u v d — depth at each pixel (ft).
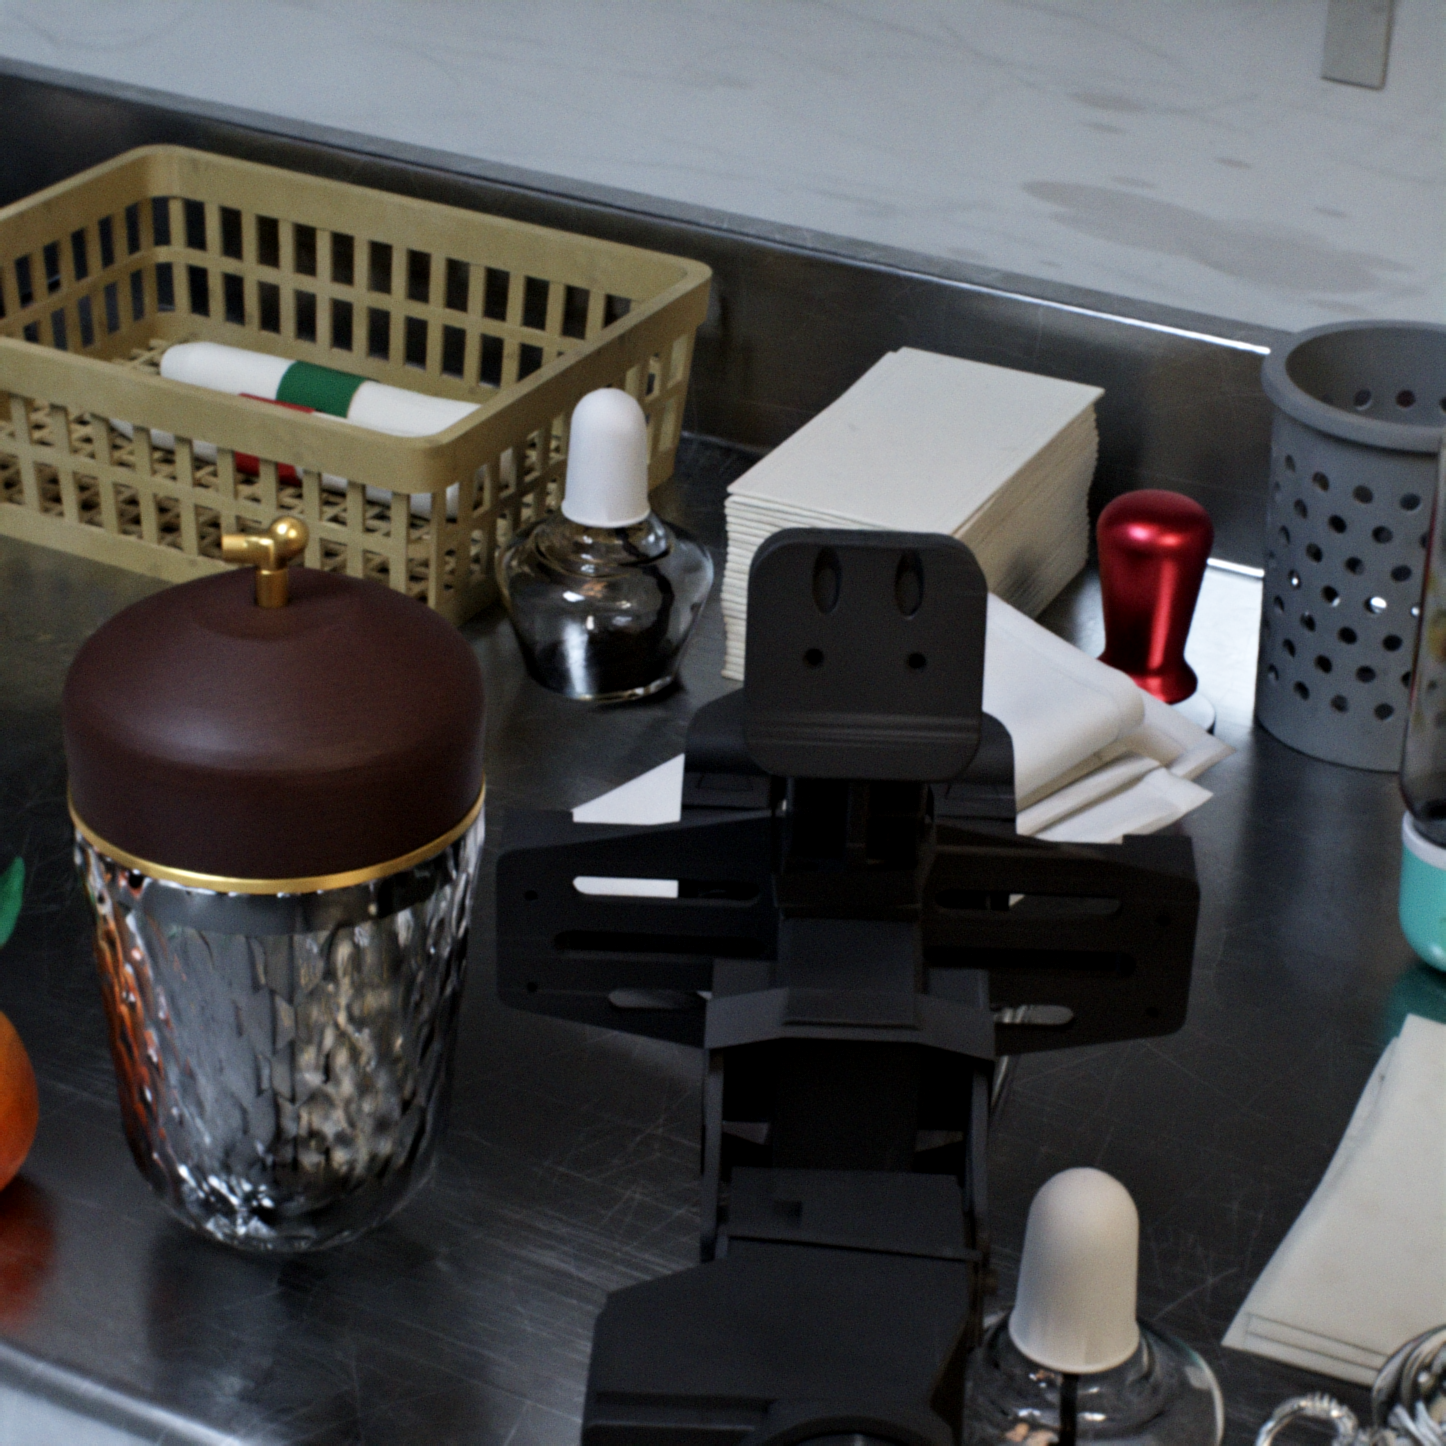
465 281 5.452
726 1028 2.366
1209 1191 3.712
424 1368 3.417
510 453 5.107
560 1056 3.894
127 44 5.757
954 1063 2.400
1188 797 4.190
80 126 5.686
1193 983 4.067
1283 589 4.505
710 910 2.583
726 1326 2.095
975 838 2.544
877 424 4.768
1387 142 4.826
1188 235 5.015
